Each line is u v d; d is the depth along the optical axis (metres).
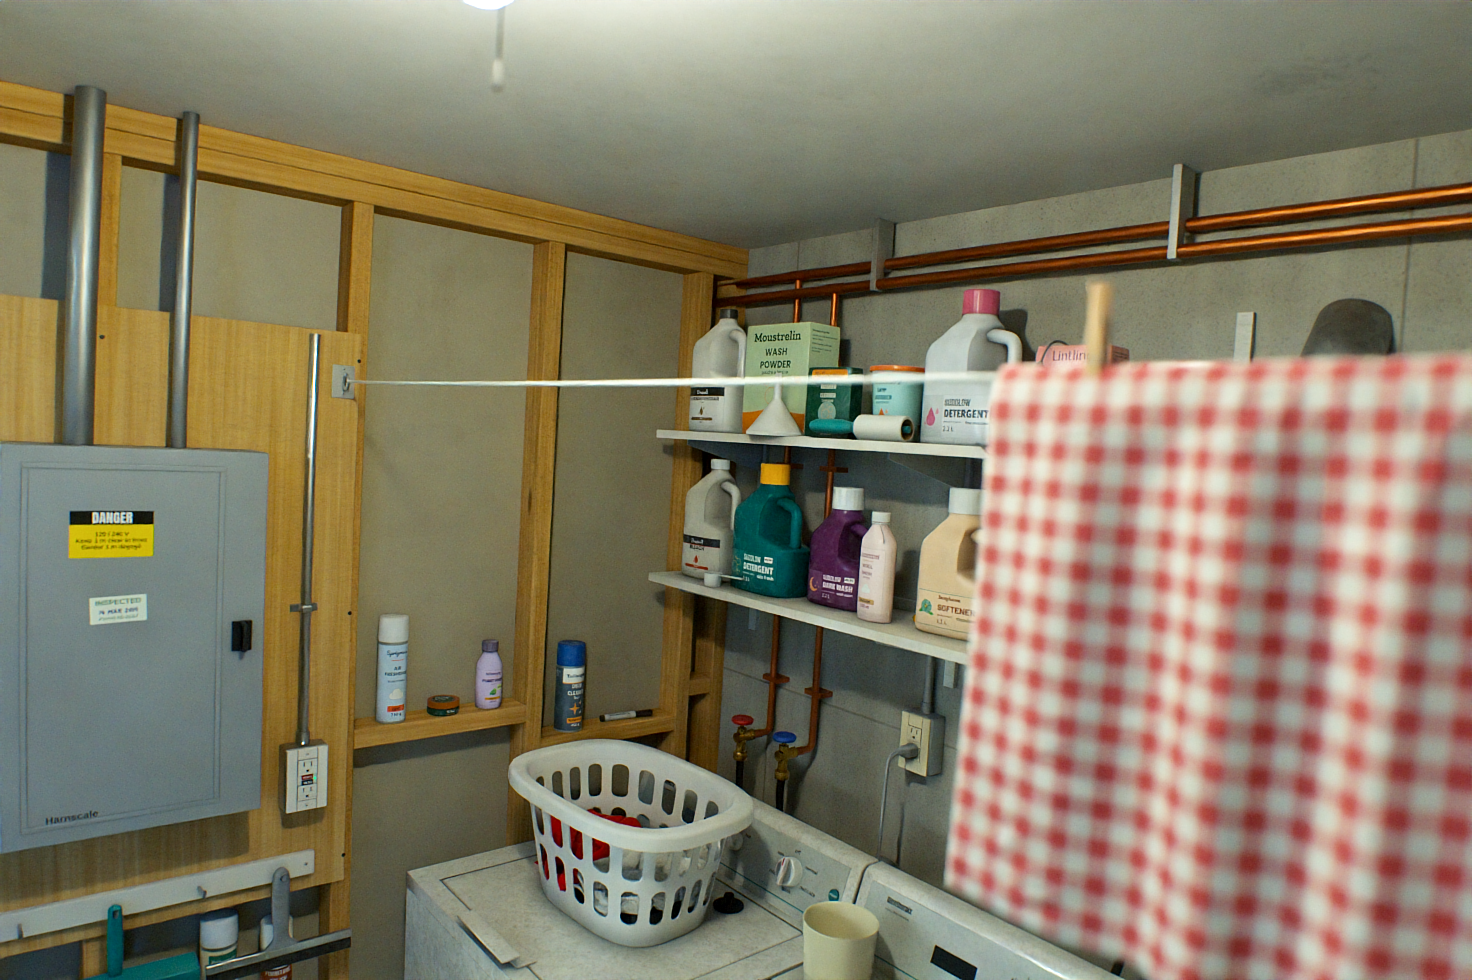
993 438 0.615
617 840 1.526
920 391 1.704
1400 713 0.431
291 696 1.667
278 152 1.588
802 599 1.899
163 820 1.440
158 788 1.432
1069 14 0.968
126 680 1.393
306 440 1.636
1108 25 0.985
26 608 1.303
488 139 1.526
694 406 2.109
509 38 1.119
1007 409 0.605
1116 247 1.565
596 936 1.634
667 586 2.294
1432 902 0.429
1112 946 0.556
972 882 0.622
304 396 1.640
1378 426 0.445
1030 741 0.581
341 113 1.429
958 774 0.633
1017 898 0.590
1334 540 0.466
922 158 1.490
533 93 1.303
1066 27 0.998
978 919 1.499
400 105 1.380
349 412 1.693
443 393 1.895
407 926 1.823
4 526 1.279
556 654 2.118
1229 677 0.488
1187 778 0.508
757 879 1.835
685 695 2.278
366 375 1.721
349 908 1.779
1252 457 0.486
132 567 1.387
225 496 1.463
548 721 2.119
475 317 1.926
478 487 1.962
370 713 1.851
